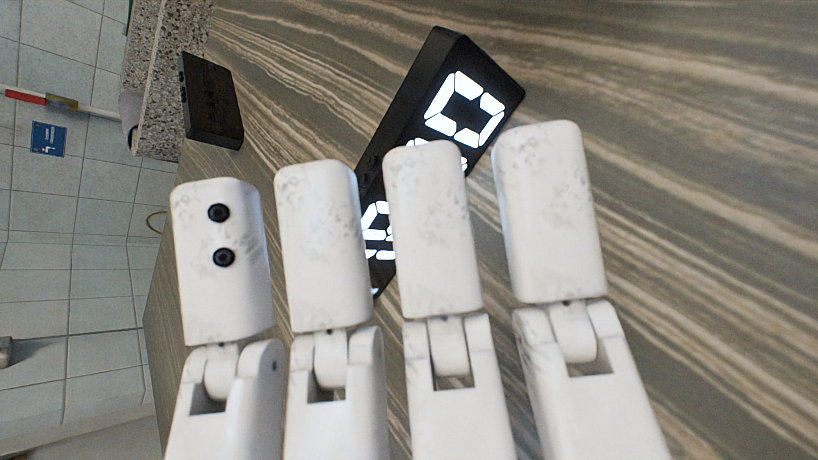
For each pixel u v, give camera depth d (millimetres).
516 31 176
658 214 129
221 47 530
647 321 129
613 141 141
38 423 761
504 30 181
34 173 1056
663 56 132
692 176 123
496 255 174
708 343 116
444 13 212
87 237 1237
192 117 396
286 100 357
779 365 105
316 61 319
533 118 166
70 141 1066
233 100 454
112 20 978
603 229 141
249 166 414
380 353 60
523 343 55
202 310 57
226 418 52
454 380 186
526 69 171
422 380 50
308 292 55
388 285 228
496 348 170
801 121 106
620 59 142
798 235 104
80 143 1083
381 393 56
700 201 121
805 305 102
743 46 116
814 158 103
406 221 54
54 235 1174
